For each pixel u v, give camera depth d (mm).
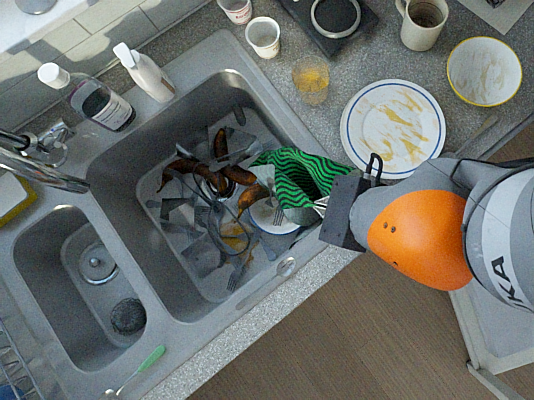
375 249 591
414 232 509
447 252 494
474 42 860
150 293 793
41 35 722
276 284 797
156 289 807
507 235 365
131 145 904
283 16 931
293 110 880
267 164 982
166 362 766
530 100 888
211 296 966
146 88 802
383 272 1683
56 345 772
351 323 1638
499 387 1277
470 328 1496
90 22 780
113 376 760
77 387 756
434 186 544
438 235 497
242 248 990
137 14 838
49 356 768
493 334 1397
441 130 835
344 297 1660
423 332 1632
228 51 908
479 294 1426
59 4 721
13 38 706
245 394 1579
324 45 887
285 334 1628
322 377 1594
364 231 608
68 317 834
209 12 932
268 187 919
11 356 773
